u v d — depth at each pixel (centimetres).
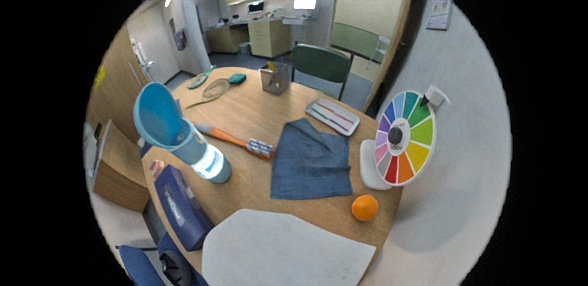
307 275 9.7
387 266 14.6
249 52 235.6
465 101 10.5
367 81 197.6
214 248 10.5
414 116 16.2
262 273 9.6
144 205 62.8
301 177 30.4
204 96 47.2
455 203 8.7
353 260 10.5
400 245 16.2
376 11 144.7
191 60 157.2
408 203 23.1
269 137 36.2
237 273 9.1
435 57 24.7
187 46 126.0
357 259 10.5
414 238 14.0
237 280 8.5
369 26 189.8
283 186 29.1
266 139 35.8
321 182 29.9
